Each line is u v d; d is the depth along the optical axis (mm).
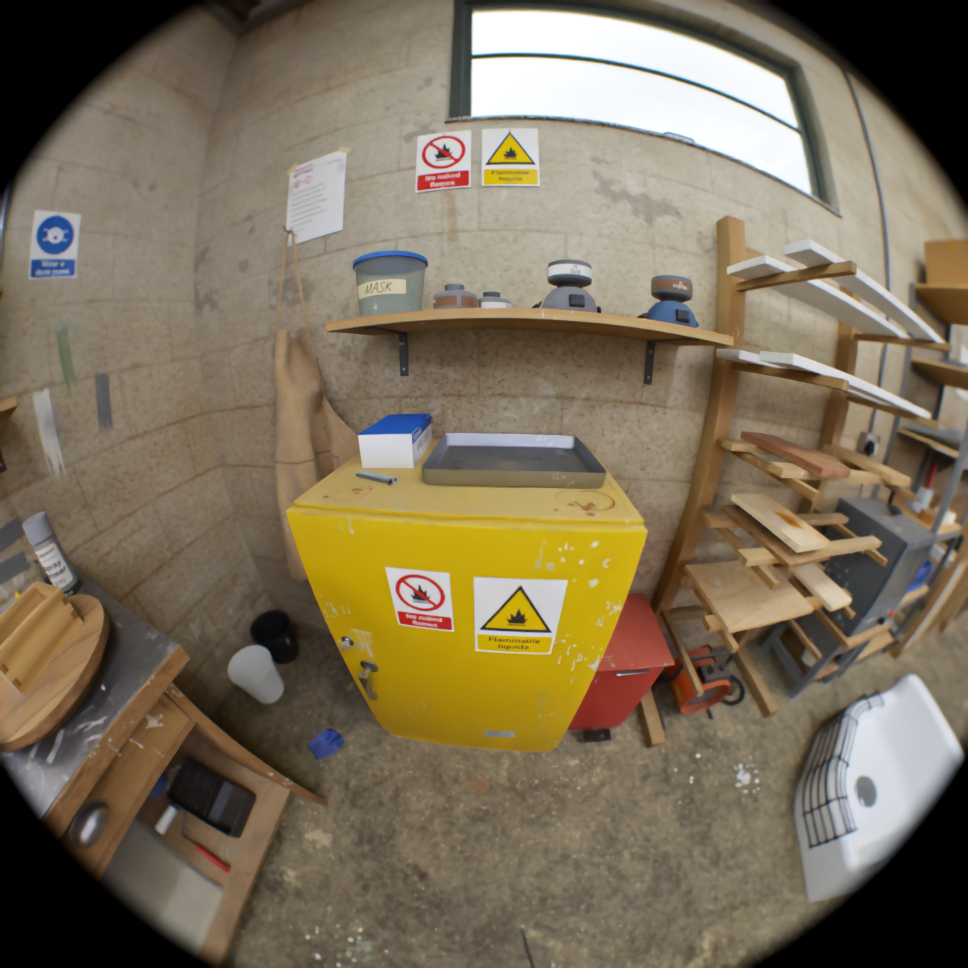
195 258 656
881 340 381
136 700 184
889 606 469
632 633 788
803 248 256
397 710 714
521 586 469
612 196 546
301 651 1177
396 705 700
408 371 791
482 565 460
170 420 730
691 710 811
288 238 642
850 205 321
